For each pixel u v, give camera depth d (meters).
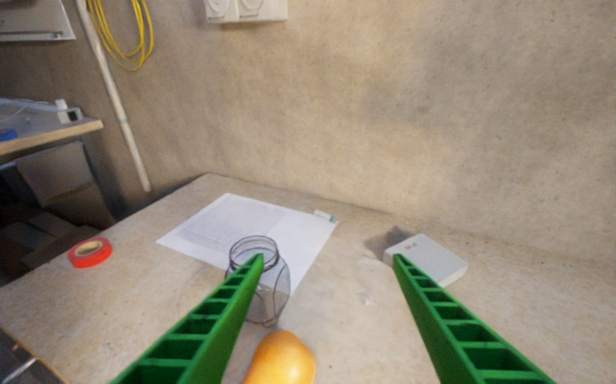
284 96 0.594
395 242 0.514
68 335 0.364
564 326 0.363
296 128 0.619
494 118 0.447
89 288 0.432
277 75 0.579
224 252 0.496
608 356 0.328
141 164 0.925
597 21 0.351
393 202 0.598
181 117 0.764
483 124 0.457
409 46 0.452
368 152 0.570
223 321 0.087
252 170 0.739
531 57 0.394
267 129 0.655
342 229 0.551
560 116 0.410
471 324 0.081
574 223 0.467
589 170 0.425
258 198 0.662
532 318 0.374
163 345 0.078
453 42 0.424
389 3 0.437
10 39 0.848
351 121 0.555
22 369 0.431
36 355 0.343
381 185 0.592
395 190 0.583
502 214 0.511
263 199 0.658
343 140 0.582
